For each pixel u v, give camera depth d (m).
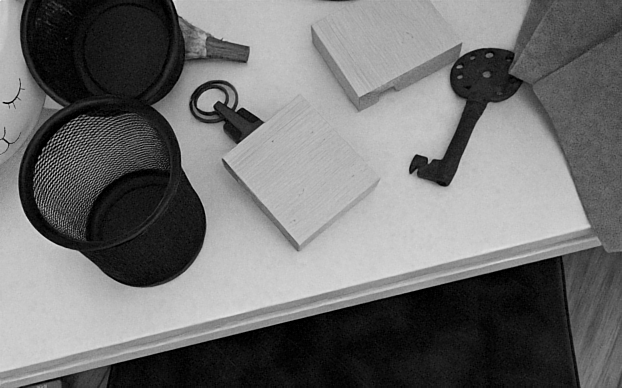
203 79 0.473
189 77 0.475
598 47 0.367
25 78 0.375
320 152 0.412
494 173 0.414
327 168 0.409
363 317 0.690
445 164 0.409
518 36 0.439
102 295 0.432
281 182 0.409
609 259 1.105
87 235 0.437
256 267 0.420
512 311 0.660
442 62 0.435
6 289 0.445
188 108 0.467
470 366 0.657
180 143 0.459
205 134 0.458
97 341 0.422
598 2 0.370
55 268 0.444
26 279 0.444
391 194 0.421
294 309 0.442
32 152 0.357
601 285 1.094
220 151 0.451
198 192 0.444
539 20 0.440
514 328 0.654
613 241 0.387
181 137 0.460
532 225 0.400
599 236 0.391
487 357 0.656
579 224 0.395
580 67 0.381
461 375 0.655
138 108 0.355
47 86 0.372
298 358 0.690
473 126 0.417
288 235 0.409
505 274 0.672
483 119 0.427
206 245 0.431
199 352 0.708
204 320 0.415
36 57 0.373
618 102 0.371
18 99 0.374
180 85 0.474
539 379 0.630
